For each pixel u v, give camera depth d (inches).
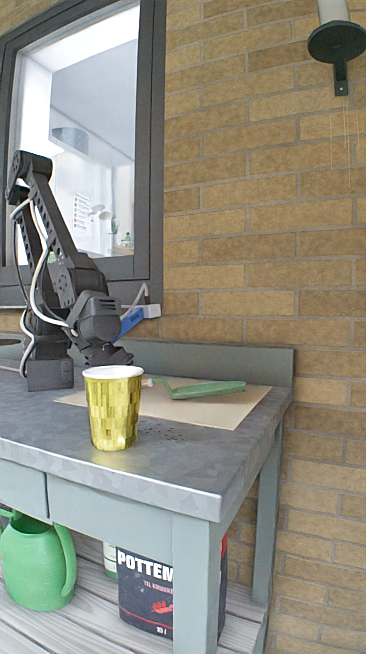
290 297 30.37
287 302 30.51
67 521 17.17
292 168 29.38
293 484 31.46
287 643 32.67
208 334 33.95
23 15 42.50
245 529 33.82
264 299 31.36
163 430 19.15
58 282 24.25
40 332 27.29
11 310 45.94
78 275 23.48
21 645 24.89
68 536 29.12
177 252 34.72
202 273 33.74
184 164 33.66
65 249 25.11
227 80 31.07
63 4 39.85
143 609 27.27
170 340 35.82
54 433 18.39
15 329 45.85
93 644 26.01
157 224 36.10
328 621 30.70
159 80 34.72
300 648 32.08
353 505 29.26
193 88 32.59
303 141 28.76
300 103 28.52
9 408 22.83
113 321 22.48
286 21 28.12
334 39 22.00
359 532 29.14
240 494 19.41
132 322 25.73
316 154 28.42
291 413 31.09
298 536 31.56
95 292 22.61
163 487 13.28
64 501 17.11
